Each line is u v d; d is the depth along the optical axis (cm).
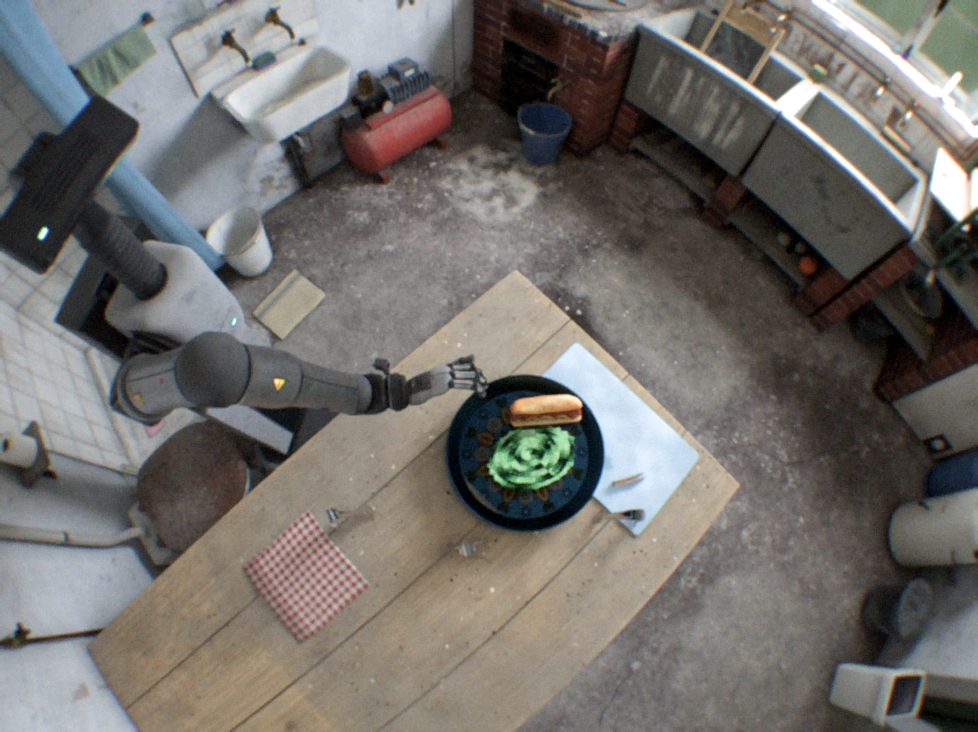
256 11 129.7
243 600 81.5
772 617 156.3
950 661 102.3
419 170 231.1
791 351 201.8
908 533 152.6
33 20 60.4
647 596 85.6
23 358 119.6
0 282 115.7
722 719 140.3
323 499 90.5
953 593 127.6
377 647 80.2
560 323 107.2
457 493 88.7
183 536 120.3
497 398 99.5
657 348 198.8
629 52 181.9
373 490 91.9
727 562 165.5
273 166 199.6
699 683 146.9
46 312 144.1
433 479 93.3
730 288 212.8
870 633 150.5
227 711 71.8
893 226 134.8
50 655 59.7
